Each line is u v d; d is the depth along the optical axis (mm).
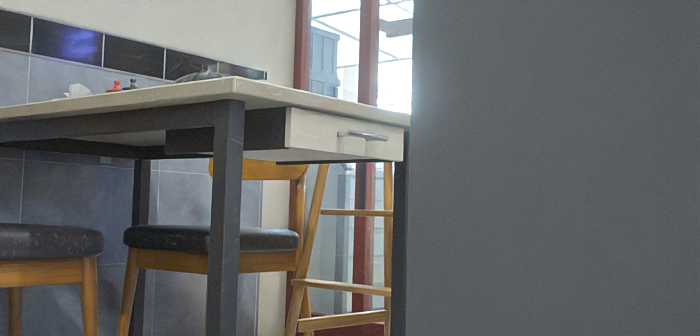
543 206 577
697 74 410
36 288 2282
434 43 850
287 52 3192
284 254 2321
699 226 403
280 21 3162
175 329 2687
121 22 2550
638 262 455
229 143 1366
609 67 496
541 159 584
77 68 2408
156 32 2663
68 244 1727
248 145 1510
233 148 1374
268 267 2262
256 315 3002
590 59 520
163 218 2658
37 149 2199
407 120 1720
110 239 2488
